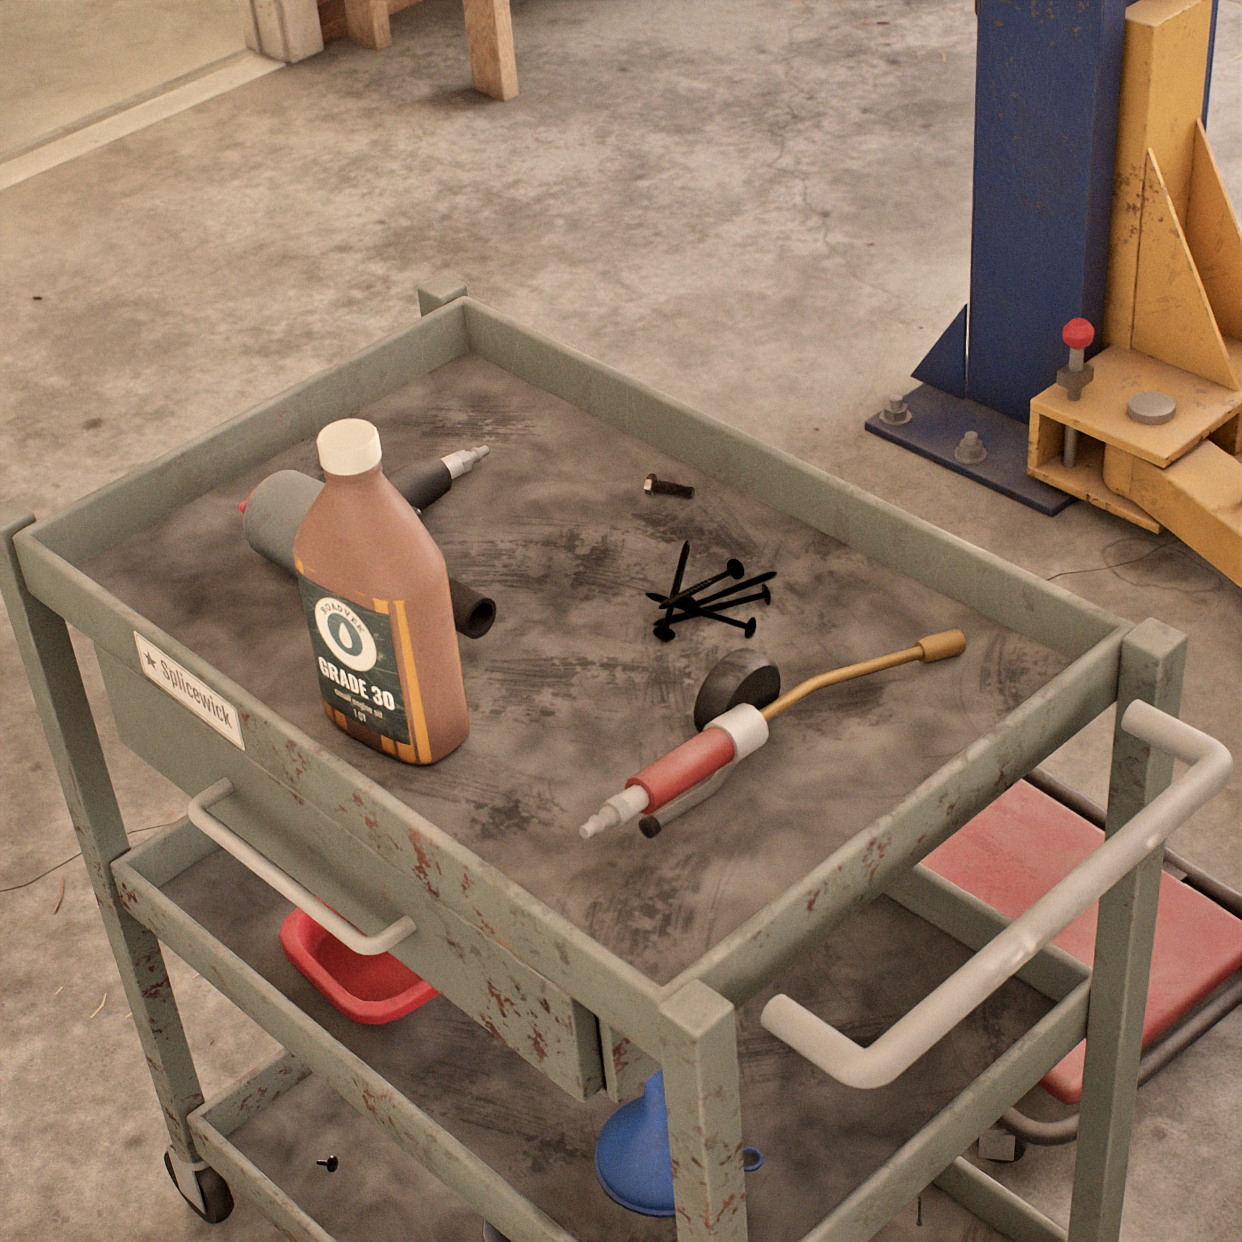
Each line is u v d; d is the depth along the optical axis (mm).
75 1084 2342
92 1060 2367
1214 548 2794
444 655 1436
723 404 3274
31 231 3861
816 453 3158
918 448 3128
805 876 1311
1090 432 2902
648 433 1759
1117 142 2870
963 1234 1954
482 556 1659
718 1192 1309
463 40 4359
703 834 1410
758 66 4170
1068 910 1300
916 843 1374
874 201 3727
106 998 2435
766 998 1749
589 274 3602
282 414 1773
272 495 1623
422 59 4303
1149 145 2848
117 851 1863
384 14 4320
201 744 1570
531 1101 1685
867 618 1569
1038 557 2934
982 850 2361
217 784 1560
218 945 1772
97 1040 2388
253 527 1629
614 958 1270
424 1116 1622
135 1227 2192
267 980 1801
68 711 1761
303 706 1537
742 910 1356
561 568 1640
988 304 3086
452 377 1858
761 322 3448
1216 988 2334
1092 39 2732
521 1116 1674
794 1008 1250
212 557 1682
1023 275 3011
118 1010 2420
